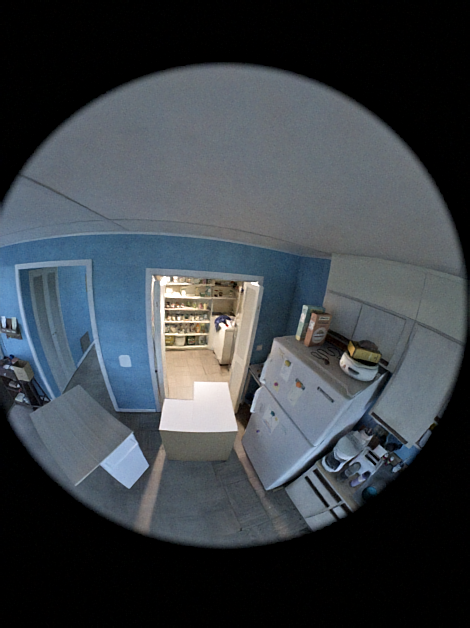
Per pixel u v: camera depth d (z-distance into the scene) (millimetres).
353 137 108
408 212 205
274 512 793
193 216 810
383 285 824
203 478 1229
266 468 1123
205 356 3816
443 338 383
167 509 774
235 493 1063
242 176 331
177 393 2568
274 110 110
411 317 620
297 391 973
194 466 1372
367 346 779
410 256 491
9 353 1081
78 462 529
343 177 220
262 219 722
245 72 55
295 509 784
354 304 1052
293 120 121
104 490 737
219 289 4074
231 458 1533
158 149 217
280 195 408
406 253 483
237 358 2174
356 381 739
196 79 66
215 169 307
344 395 649
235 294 4177
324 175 240
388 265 774
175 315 3931
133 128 142
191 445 1267
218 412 1450
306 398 887
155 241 1495
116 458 794
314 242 1022
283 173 281
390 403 643
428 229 204
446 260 268
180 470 1288
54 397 1502
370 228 425
